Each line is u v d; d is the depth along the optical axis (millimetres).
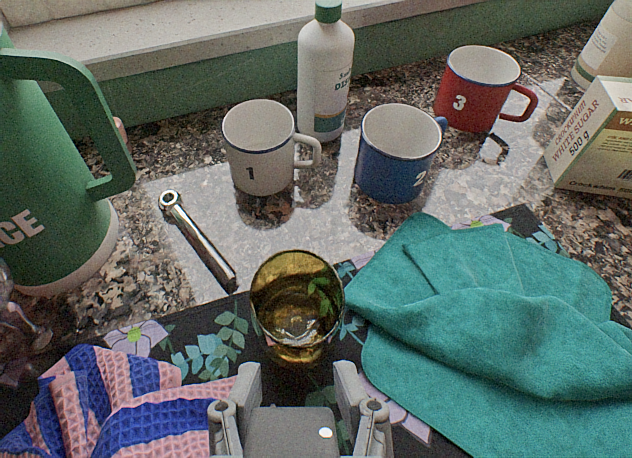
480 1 588
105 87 539
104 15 562
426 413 312
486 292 342
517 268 391
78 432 295
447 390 322
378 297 374
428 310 344
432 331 339
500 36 688
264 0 565
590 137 405
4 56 269
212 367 347
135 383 318
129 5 575
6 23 545
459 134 529
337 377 228
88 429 318
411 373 331
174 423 302
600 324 341
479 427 304
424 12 573
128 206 477
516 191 459
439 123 451
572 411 304
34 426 319
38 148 313
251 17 532
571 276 379
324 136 519
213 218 458
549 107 555
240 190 484
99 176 514
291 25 526
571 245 408
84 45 507
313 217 451
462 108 511
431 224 432
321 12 413
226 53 528
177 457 282
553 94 574
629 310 361
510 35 693
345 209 456
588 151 411
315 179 489
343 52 429
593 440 288
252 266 413
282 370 342
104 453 279
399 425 310
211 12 549
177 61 515
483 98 488
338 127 516
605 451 280
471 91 489
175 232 448
